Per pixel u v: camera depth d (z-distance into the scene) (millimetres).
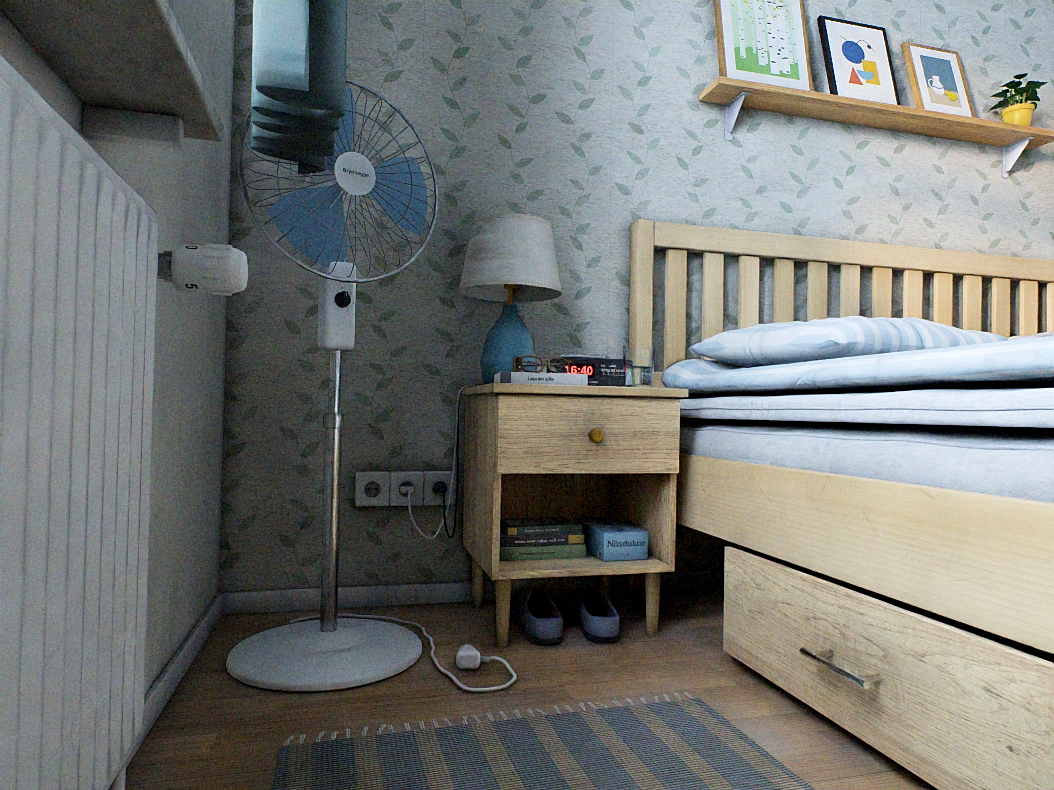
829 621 1054
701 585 1931
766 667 1208
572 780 907
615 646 1446
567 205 1857
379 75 1732
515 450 1397
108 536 563
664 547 1522
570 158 1861
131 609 627
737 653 1298
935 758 860
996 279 2181
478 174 1795
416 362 1746
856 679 937
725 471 1386
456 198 1779
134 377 626
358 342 1710
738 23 1942
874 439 1048
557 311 1845
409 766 934
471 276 1584
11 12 571
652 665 1341
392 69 1741
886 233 2125
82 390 500
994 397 845
